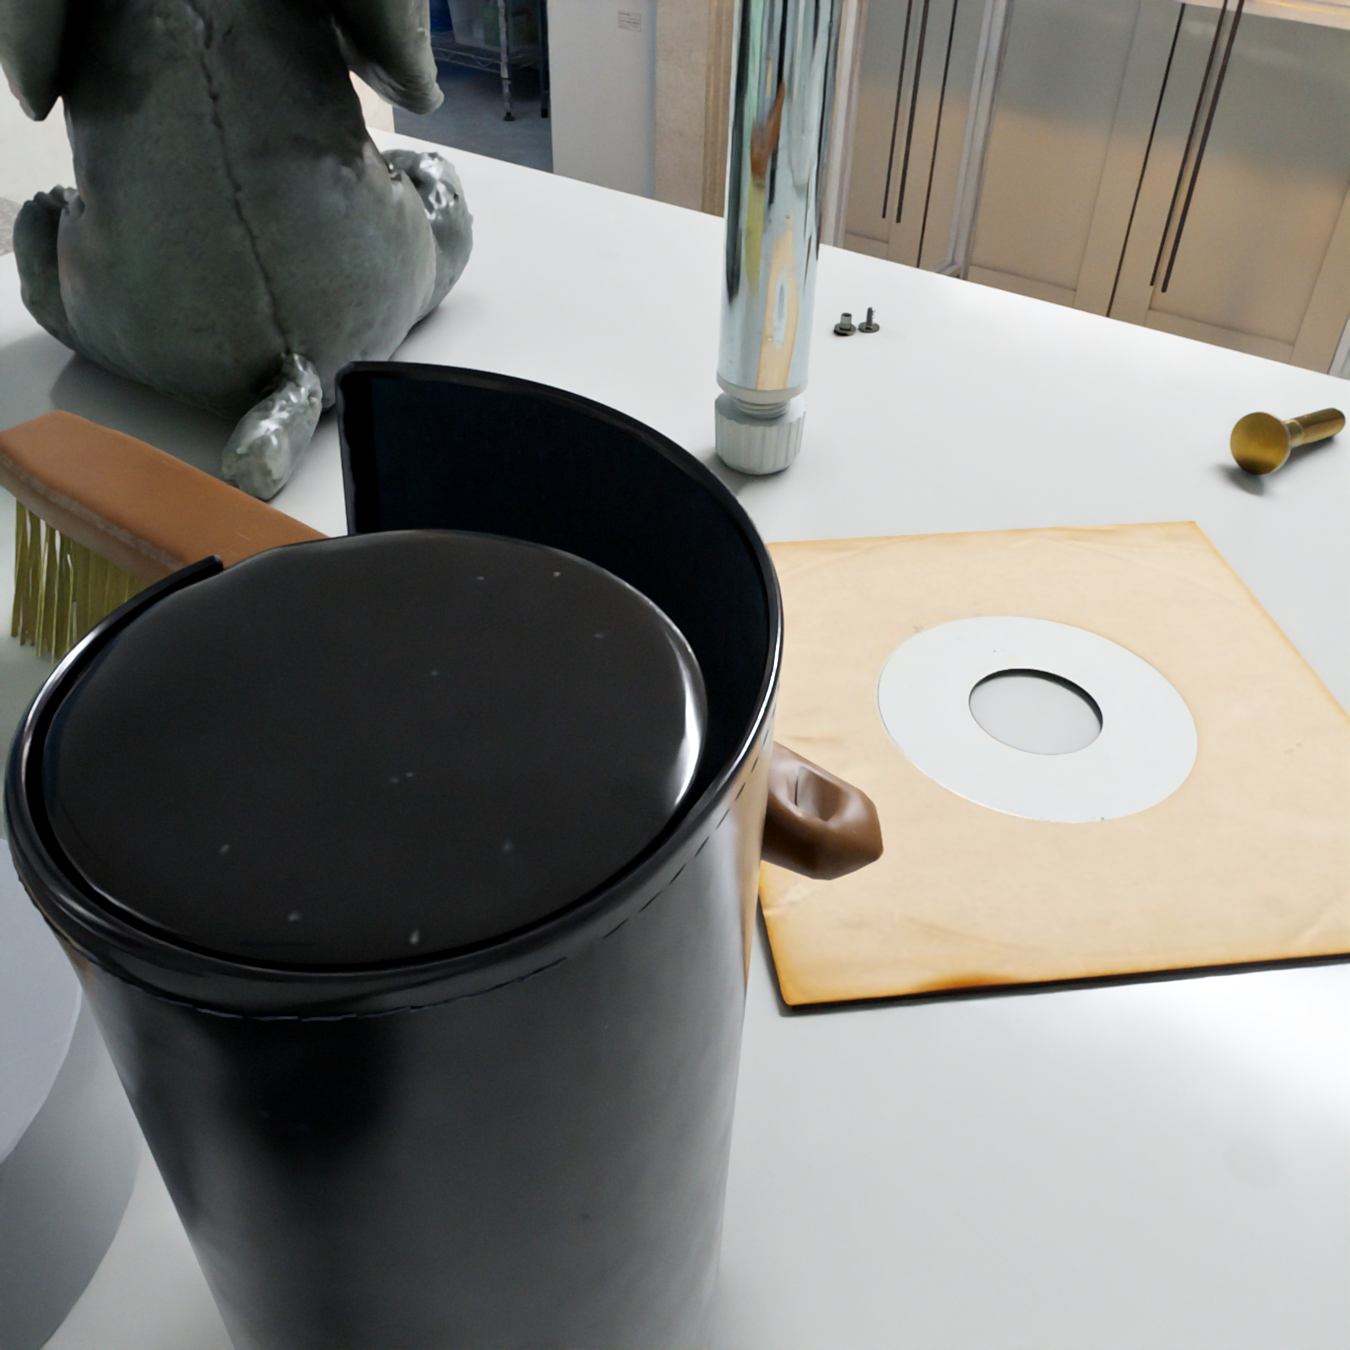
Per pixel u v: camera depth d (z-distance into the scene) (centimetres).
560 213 67.2
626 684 12.7
